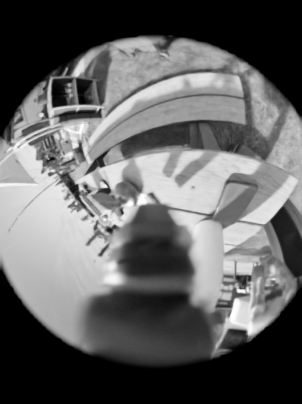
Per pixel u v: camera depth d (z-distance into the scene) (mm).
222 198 102
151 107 207
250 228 105
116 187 177
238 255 1263
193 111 166
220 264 82
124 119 285
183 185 139
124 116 270
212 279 67
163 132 573
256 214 82
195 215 175
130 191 174
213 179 103
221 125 312
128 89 271
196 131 246
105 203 153
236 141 322
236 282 913
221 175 92
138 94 159
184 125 458
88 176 338
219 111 117
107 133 390
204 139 152
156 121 256
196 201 148
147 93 150
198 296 54
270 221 134
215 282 61
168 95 142
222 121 144
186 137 524
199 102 126
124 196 176
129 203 193
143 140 714
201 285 66
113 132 369
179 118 212
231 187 83
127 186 173
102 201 148
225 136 350
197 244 135
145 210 51
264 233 523
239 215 98
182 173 124
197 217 176
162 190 172
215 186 108
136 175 177
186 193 148
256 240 680
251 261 1119
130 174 183
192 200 152
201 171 106
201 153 88
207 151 82
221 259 88
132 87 252
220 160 79
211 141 140
